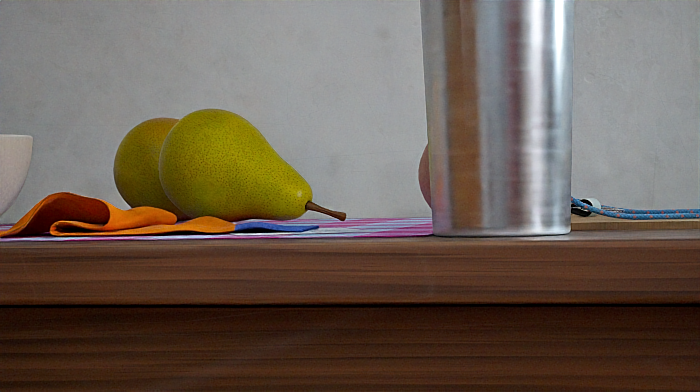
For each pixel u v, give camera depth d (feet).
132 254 2.447
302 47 4.350
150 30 4.450
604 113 4.166
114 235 2.779
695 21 4.110
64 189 4.514
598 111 4.169
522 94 2.433
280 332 2.486
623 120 4.155
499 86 2.430
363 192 4.315
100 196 4.489
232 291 2.411
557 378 2.402
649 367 2.367
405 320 2.437
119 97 4.473
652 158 4.139
